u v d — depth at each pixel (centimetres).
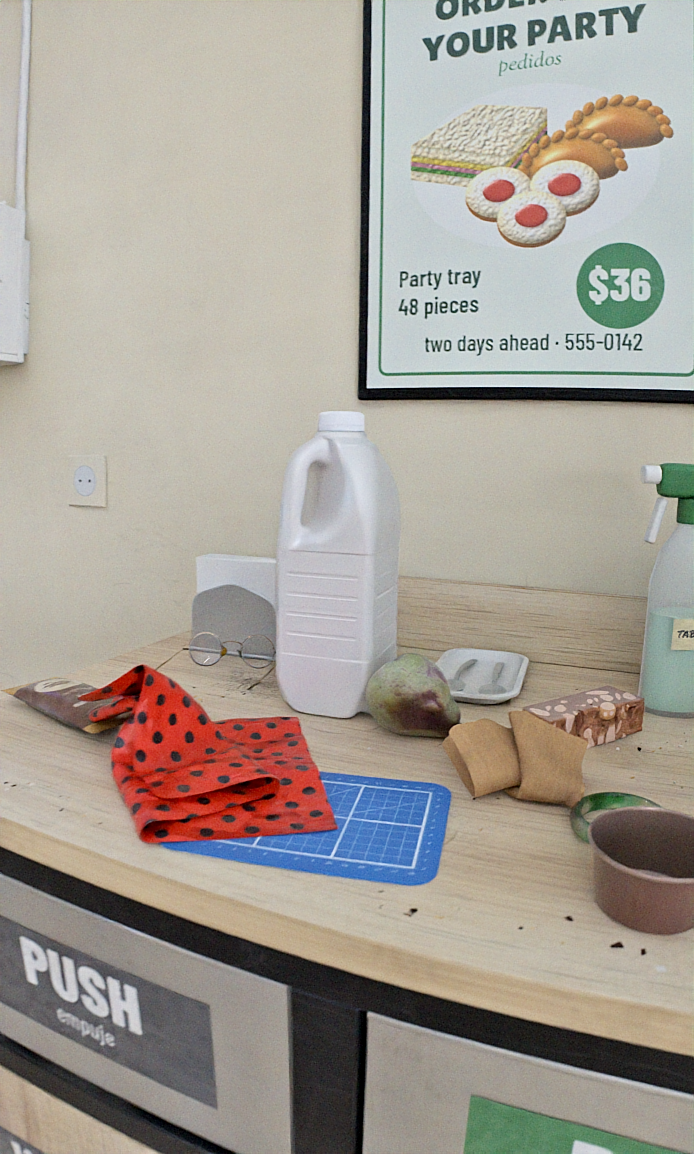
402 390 87.7
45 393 113.5
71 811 45.6
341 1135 38.8
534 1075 33.5
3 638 126.6
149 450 106.3
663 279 73.3
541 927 34.5
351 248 88.8
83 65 101.2
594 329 77.3
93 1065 48.5
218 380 99.6
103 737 58.5
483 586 84.5
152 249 100.9
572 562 84.0
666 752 56.6
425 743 59.2
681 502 63.0
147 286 102.2
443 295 83.6
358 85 84.6
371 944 33.7
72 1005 47.9
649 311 74.5
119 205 102.2
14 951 49.7
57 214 107.3
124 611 113.1
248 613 82.8
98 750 55.8
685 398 74.6
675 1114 30.6
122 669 77.8
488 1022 33.4
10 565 122.8
